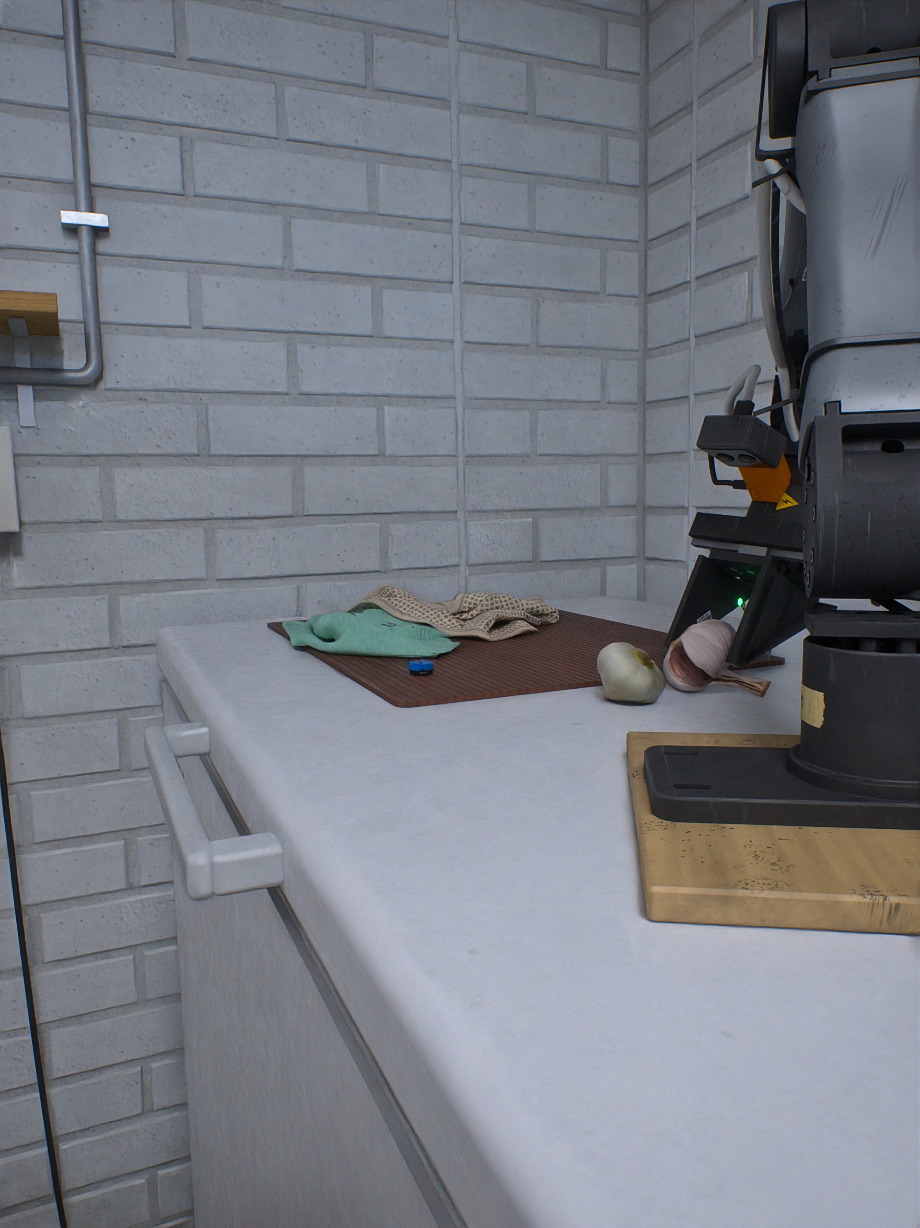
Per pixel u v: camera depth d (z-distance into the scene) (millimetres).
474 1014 248
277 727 565
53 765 1075
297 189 1112
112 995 1131
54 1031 1110
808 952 277
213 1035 784
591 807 409
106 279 1040
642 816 360
